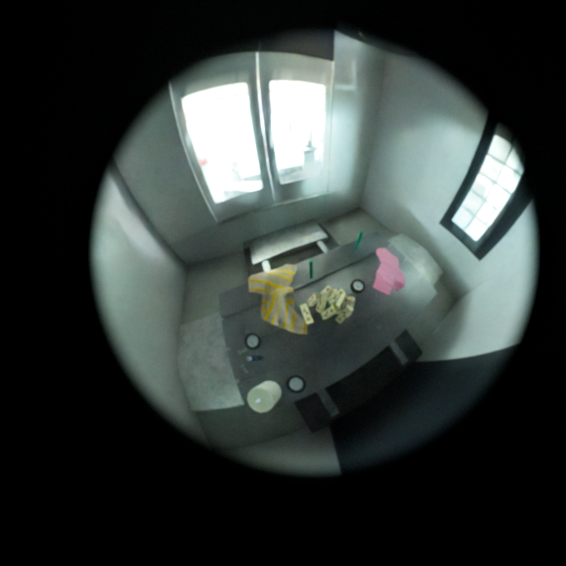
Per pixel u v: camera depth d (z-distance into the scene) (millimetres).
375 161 1098
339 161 1032
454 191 584
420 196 853
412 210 975
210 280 936
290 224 1303
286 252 1044
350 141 919
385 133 840
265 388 236
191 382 301
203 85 252
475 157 356
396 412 233
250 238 1183
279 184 988
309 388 298
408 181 895
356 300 505
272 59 286
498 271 397
